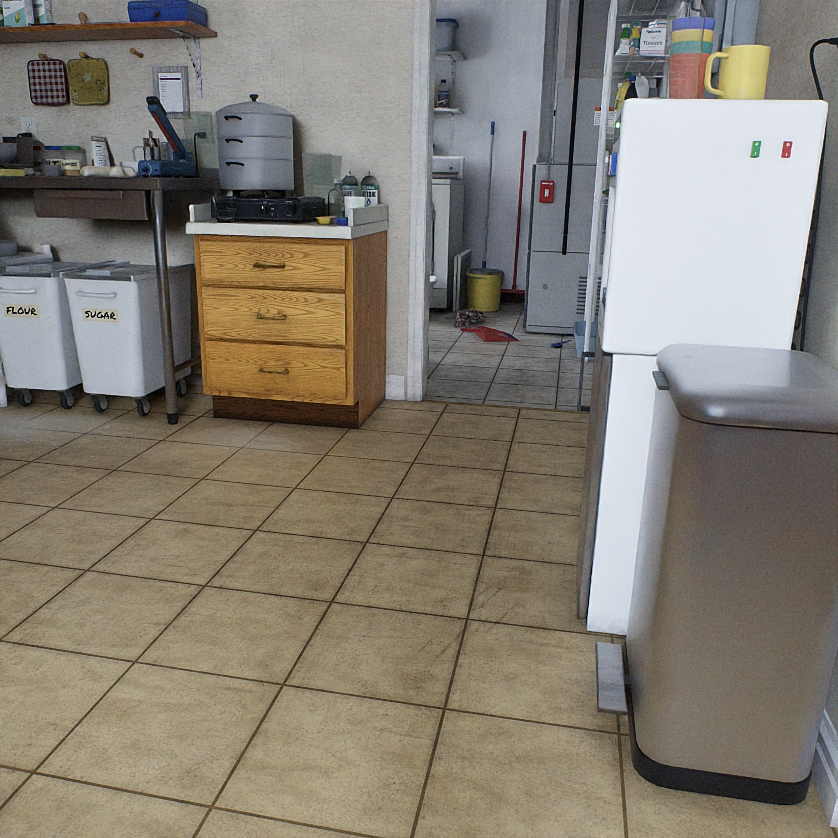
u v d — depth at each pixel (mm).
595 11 4251
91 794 1168
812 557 1052
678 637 1129
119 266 3164
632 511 1527
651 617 1189
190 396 3308
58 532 2028
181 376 3209
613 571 1571
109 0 3092
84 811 1135
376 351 3096
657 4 3787
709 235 1355
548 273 4688
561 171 4507
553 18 4378
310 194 3154
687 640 1125
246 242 2706
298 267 2686
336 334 2728
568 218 4504
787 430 1011
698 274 1377
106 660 1496
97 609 1672
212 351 2843
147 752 1258
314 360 2773
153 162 2693
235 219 2940
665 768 1190
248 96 3091
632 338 1432
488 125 5870
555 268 4671
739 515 1056
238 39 3035
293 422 2961
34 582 1776
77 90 3181
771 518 1048
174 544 1976
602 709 1293
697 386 1071
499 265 6153
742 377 1101
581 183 4504
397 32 2911
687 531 1084
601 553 1565
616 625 1604
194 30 2910
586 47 4312
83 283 2823
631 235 1381
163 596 1730
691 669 1136
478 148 5932
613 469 1510
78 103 3195
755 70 1351
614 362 1451
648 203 1360
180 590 1757
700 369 1158
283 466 2527
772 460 1026
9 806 1140
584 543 1569
